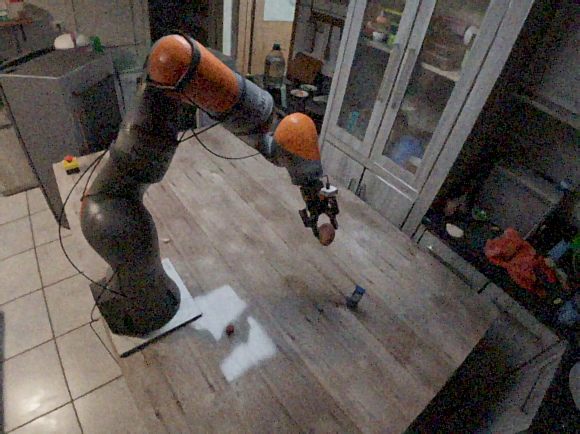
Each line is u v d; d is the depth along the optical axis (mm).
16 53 2094
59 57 1532
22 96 1385
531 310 1205
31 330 1553
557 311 1122
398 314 1122
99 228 668
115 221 675
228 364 912
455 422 1511
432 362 994
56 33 2198
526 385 1154
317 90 2406
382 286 1209
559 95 1038
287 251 1279
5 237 1978
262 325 1023
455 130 1202
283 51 3548
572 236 1412
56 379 1401
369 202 1738
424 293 1209
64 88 1362
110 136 1783
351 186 1807
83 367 1473
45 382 1378
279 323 1037
